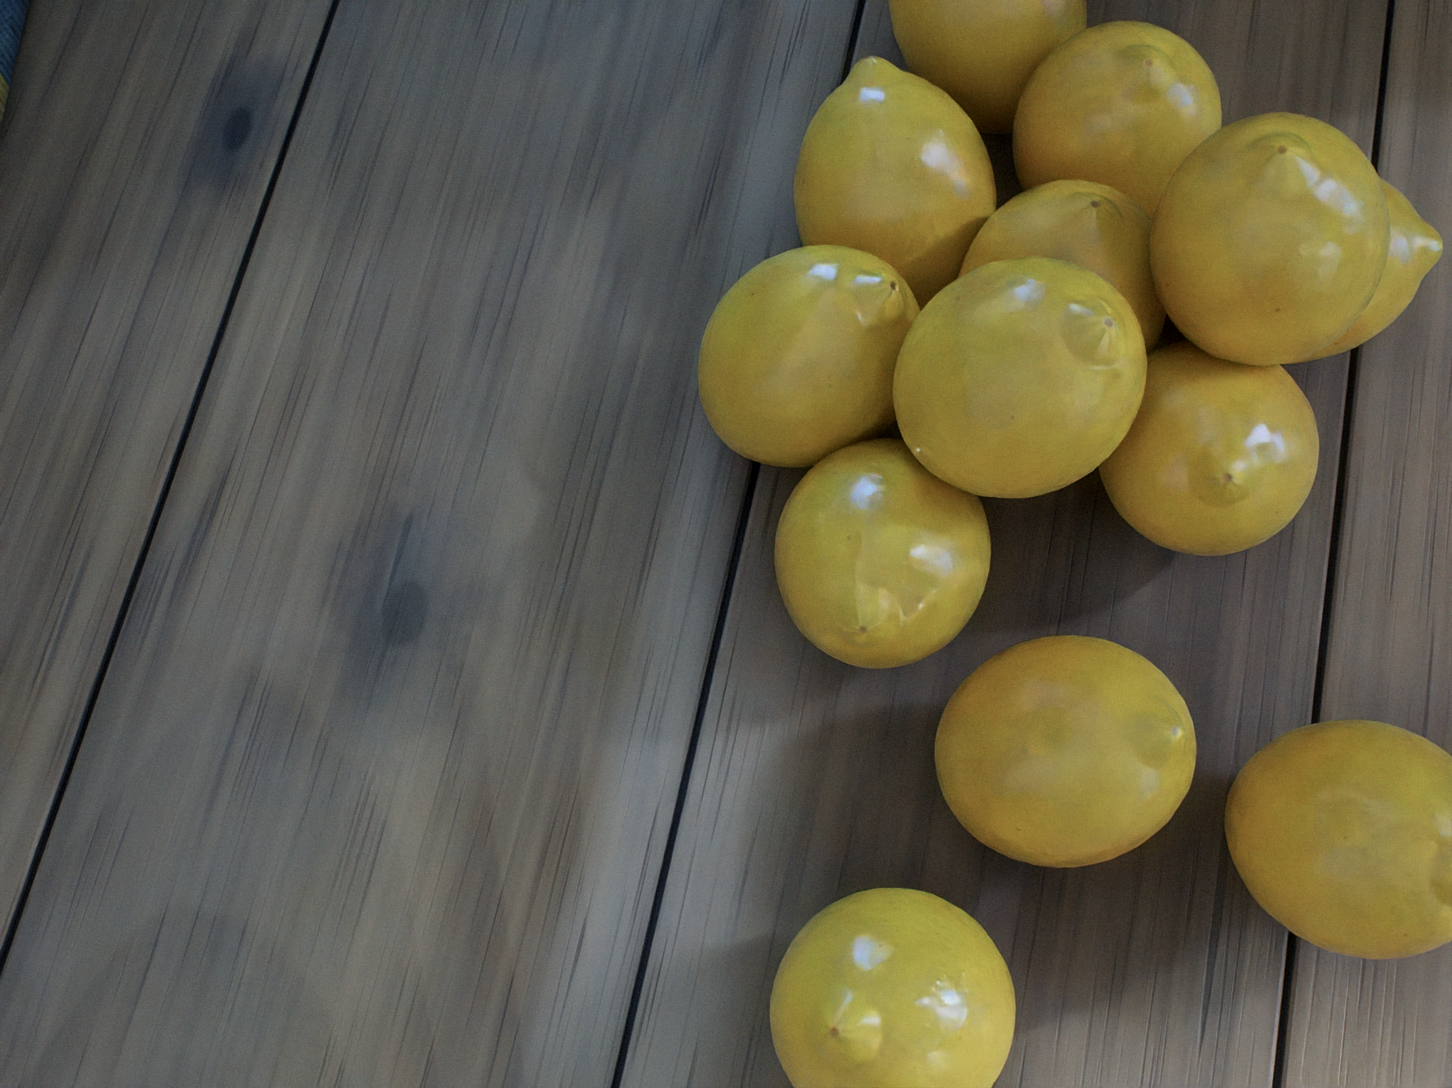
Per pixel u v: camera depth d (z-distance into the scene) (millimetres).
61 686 518
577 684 517
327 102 585
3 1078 480
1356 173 432
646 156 577
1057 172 513
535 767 508
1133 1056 480
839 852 499
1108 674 440
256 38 594
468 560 530
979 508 485
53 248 567
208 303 560
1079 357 420
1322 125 439
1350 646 519
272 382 551
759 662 519
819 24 595
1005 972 441
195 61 591
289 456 542
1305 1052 480
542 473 540
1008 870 497
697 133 580
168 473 541
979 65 536
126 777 508
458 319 558
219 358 554
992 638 521
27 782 508
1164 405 472
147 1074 480
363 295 561
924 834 501
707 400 509
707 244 566
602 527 533
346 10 598
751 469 540
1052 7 530
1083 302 422
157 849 501
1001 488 449
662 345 554
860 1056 408
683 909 494
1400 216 499
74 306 560
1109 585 526
